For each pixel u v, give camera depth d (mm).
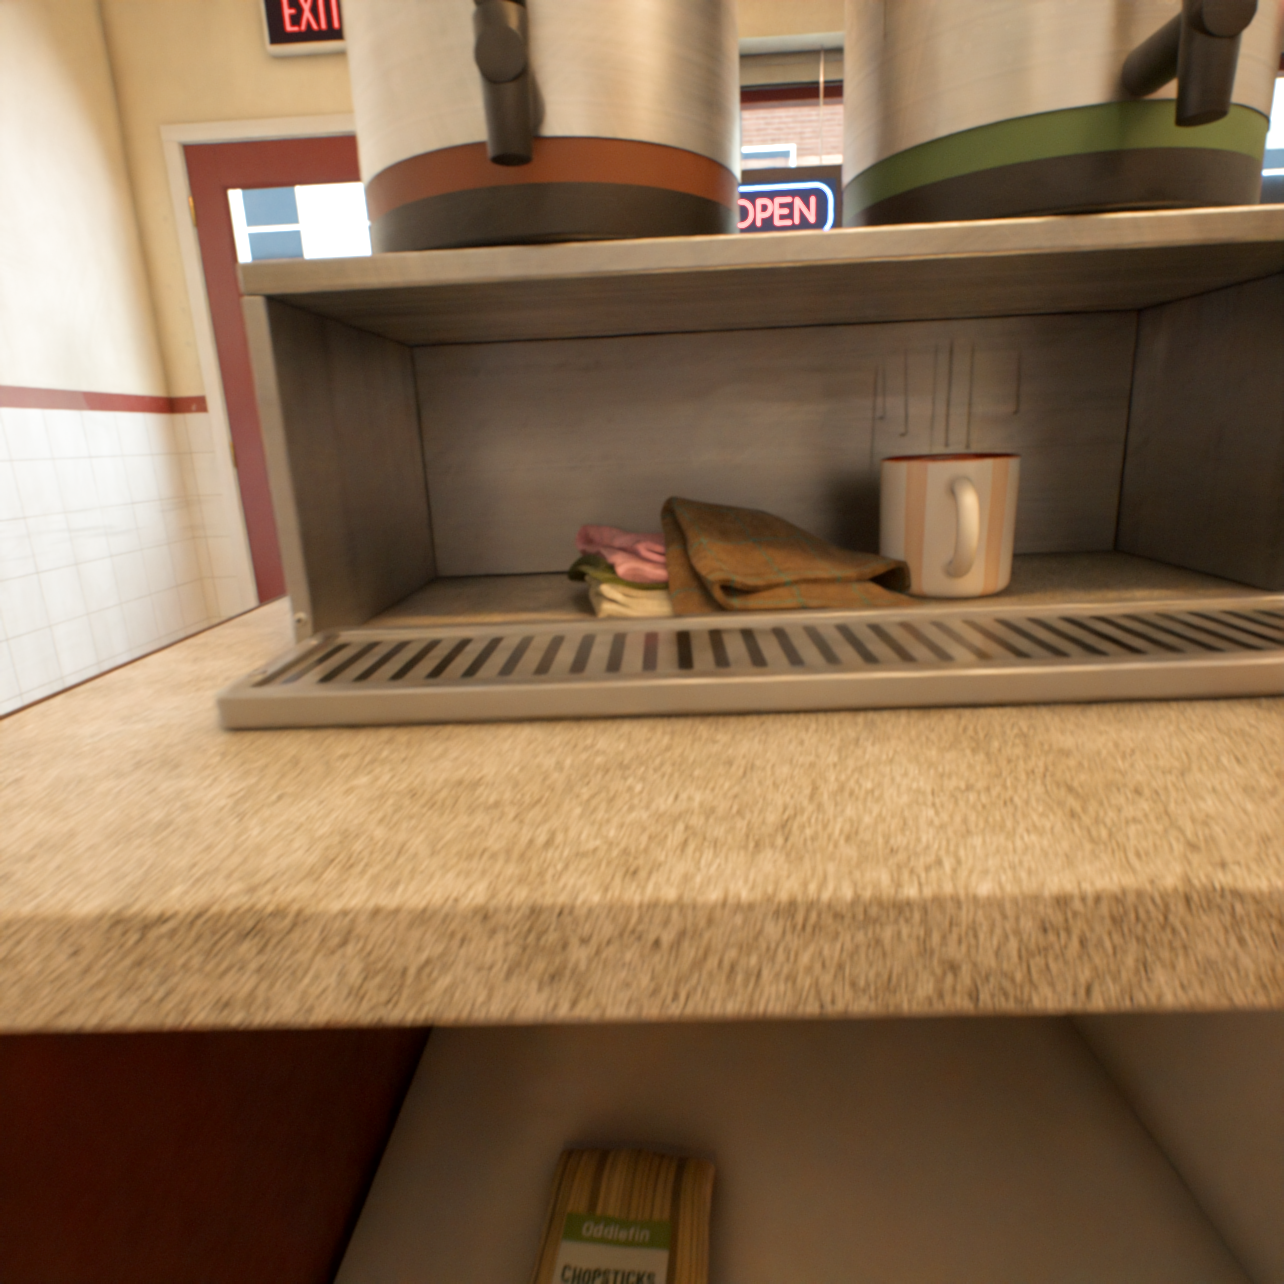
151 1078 414
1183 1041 636
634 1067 783
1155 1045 674
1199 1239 597
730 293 453
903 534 507
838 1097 737
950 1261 589
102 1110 378
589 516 653
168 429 2829
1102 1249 593
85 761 300
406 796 258
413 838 230
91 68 2505
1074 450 630
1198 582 520
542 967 201
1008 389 620
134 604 2616
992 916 194
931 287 464
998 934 195
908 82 419
